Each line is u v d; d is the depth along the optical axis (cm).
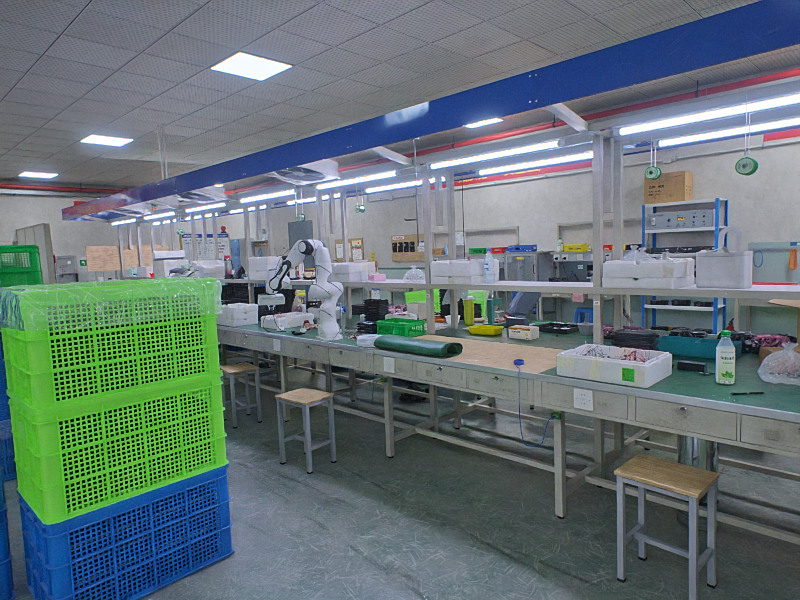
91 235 1277.6
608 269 275.2
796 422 178.3
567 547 237.3
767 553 228.5
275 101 634.7
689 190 649.6
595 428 291.0
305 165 374.3
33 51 462.8
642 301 677.4
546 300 816.5
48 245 1012.6
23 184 1180.3
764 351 238.9
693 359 262.6
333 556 237.3
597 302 283.3
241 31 434.5
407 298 567.5
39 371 186.9
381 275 411.3
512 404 451.3
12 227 1169.1
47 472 189.8
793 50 537.2
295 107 663.7
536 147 286.2
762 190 613.1
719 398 197.9
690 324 678.5
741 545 234.8
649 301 710.6
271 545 248.4
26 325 185.8
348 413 444.3
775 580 210.8
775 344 262.6
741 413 189.0
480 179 879.7
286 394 341.0
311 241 371.9
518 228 836.1
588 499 280.4
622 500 208.6
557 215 790.6
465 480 308.4
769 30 167.4
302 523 267.1
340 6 396.8
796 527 247.9
